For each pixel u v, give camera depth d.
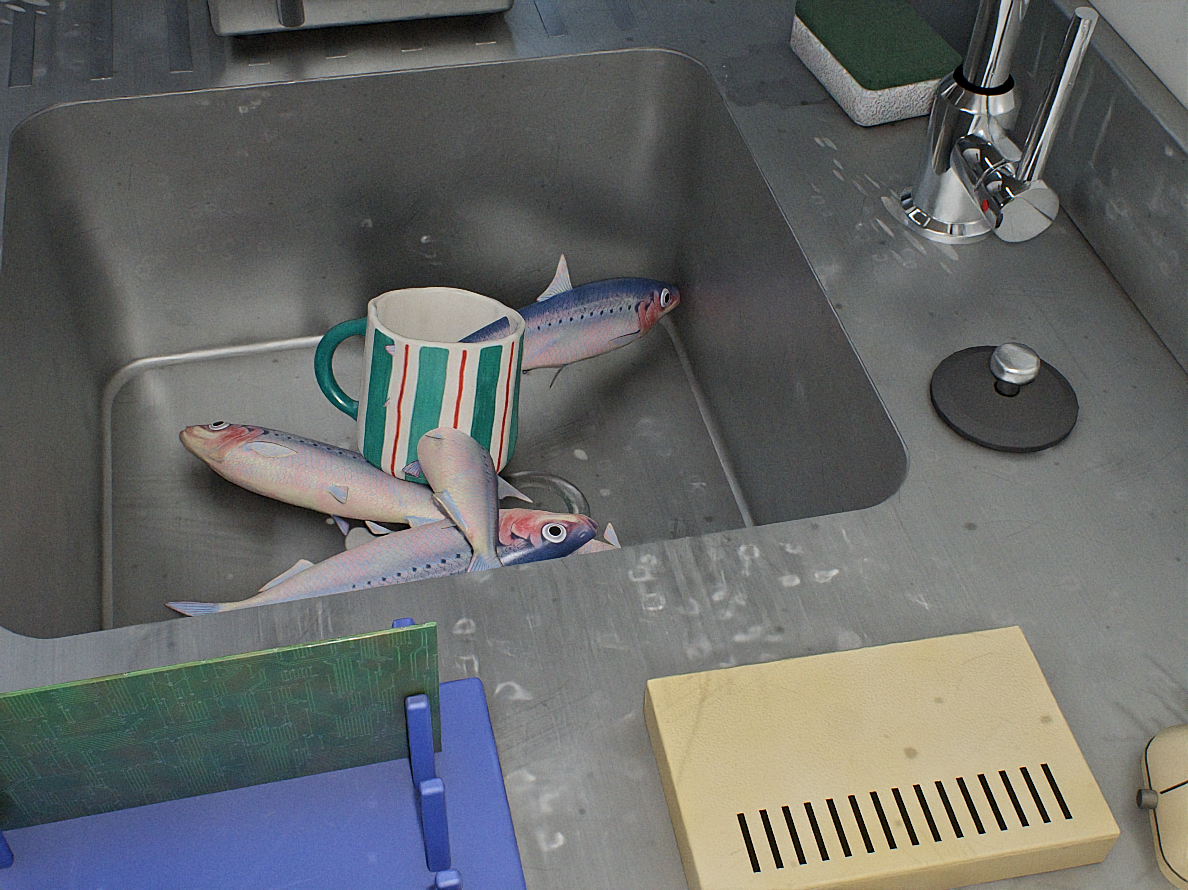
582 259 0.975
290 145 0.864
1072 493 0.631
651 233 0.966
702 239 0.909
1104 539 0.614
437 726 0.503
